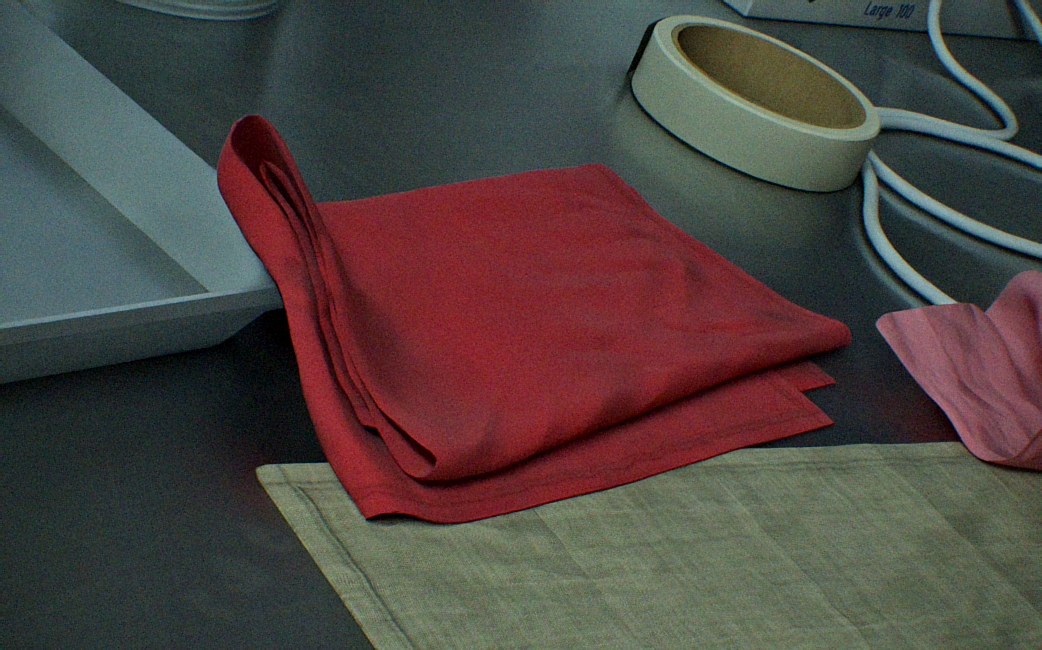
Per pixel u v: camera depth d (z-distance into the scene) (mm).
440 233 622
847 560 567
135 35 682
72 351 490
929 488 621
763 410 621
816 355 673
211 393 519
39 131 588
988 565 594
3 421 476
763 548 555
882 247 763
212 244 554
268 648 444
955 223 820
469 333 578
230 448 502
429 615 474
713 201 751
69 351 489
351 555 482
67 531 452
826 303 712
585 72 812
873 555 575
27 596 429
